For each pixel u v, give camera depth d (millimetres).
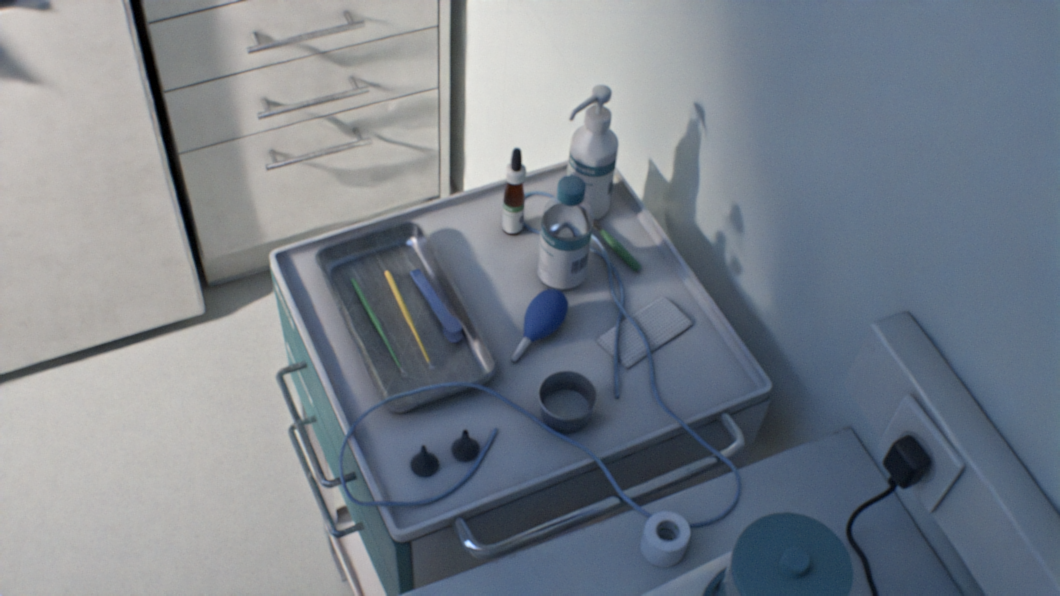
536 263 1326
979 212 908
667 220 1482
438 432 1177
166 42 1767
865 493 1145
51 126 1743
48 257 1946
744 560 888
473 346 1244
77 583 1908
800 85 1100
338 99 1957
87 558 1939
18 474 2031
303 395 1427
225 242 2165
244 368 2212
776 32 1110
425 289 1276
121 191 1908
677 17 1290
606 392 1220
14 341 2062
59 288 2013
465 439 1141
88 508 2000
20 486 2016
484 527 1157
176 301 2172
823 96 1069
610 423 1196
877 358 1031
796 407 1302
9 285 1954
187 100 1873
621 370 1239
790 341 1271
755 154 1222
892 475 1000
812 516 1126
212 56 1827
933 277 992
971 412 970
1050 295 855
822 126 1086
